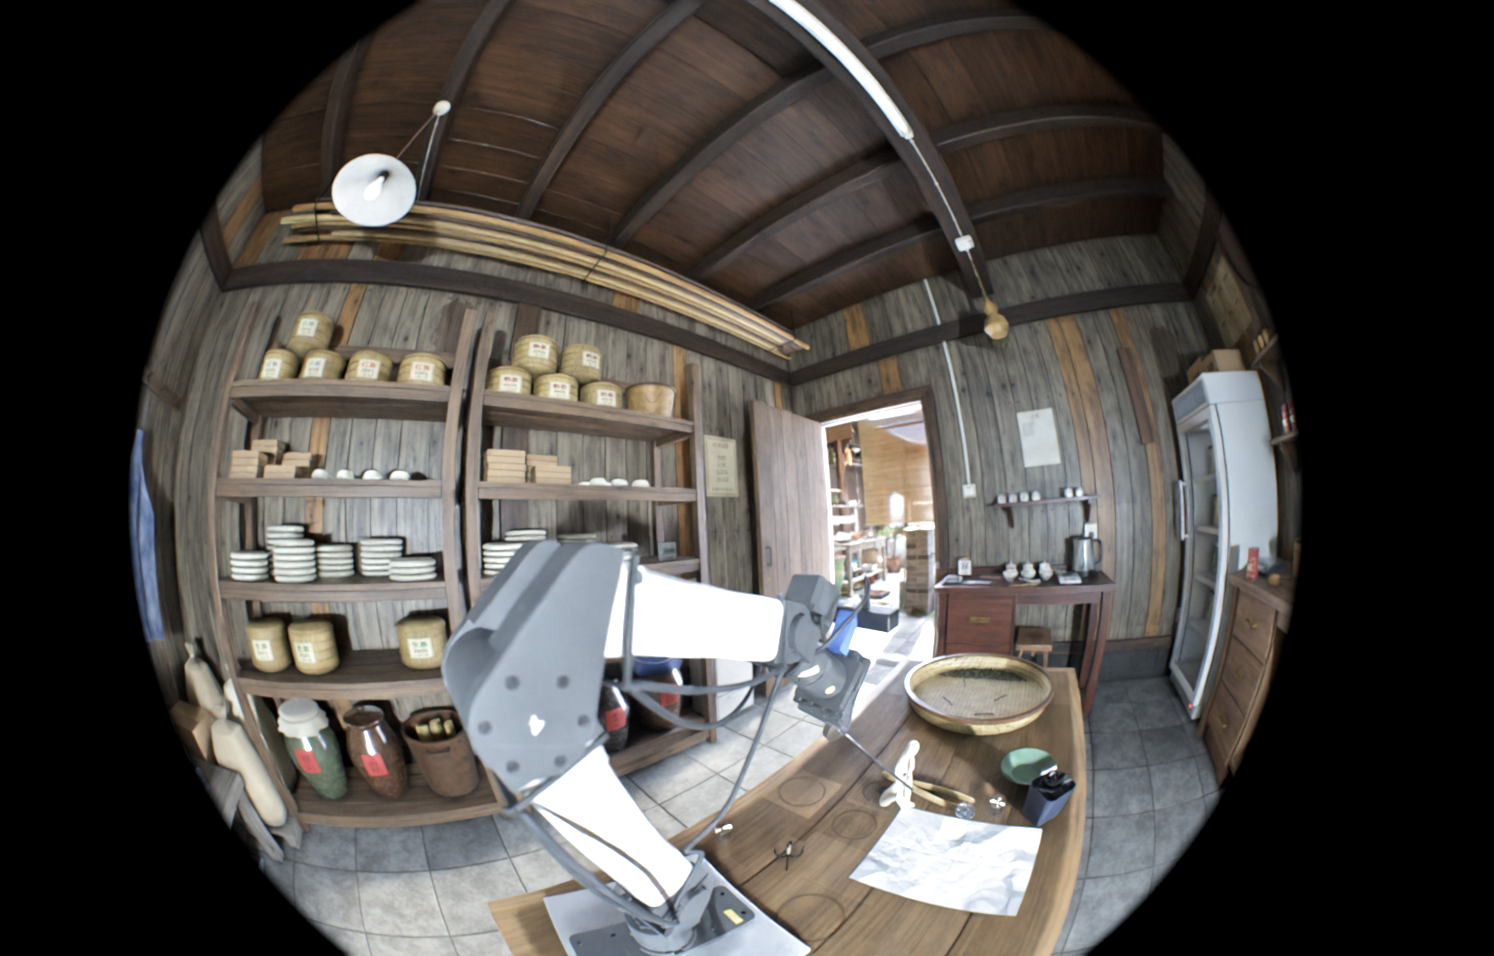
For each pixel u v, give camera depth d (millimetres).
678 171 1247
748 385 2769
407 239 988
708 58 643
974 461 2019
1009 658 704
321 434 898
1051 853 145
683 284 1872
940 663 815
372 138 439
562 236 1351
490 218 1091
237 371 359
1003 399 1837
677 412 2267
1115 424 1239
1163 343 822
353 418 1014
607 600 164
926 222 1524
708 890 198
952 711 603
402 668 893
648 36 462
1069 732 364
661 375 2199
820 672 366
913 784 412
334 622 885
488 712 112
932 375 2212
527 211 1325
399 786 729
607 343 1943
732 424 2604
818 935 173
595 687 153
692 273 2181
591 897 229
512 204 1332
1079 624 1401
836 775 491
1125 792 362
